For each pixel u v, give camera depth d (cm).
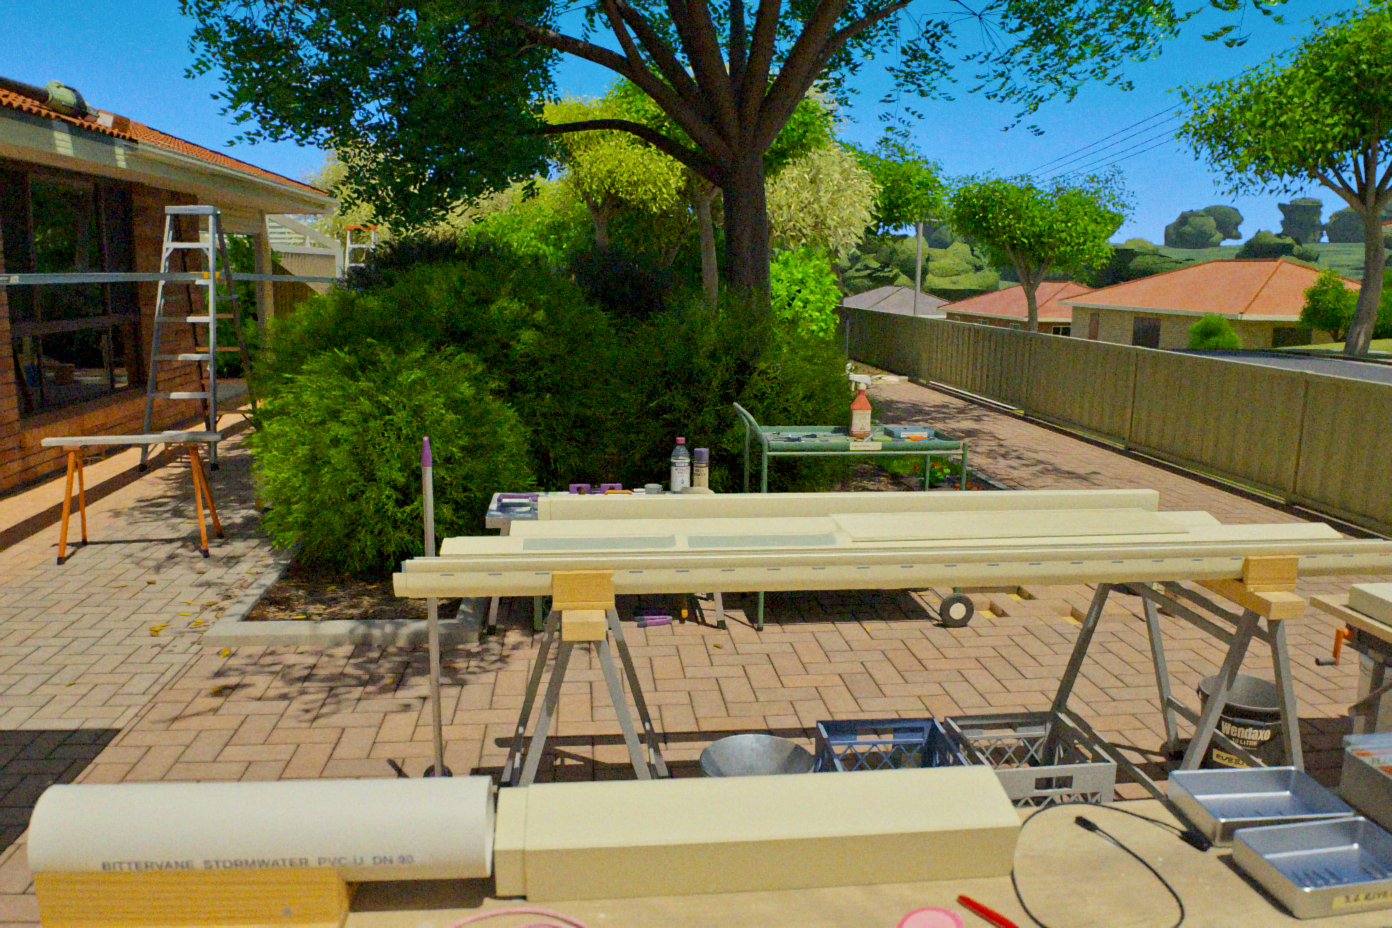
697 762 313.4
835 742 279.2
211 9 609.8
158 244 914.0
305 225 1597.0
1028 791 251.5
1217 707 242.2
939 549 240.5
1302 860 102.2
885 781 103.3
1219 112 2097.2
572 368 566.0
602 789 101.0
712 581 224.9
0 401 655.7
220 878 87.4
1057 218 3622.9
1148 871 101.4
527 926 91.4
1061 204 3700.7
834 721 277.7
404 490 468.8
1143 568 235.2
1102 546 244.8
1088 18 803.5
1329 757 316.5
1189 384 796.0
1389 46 1880.8
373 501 448.5
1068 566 233.1
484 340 566.4
